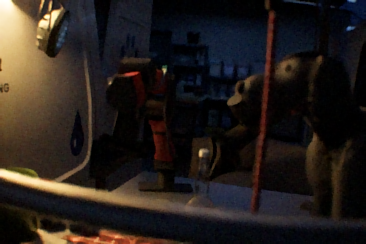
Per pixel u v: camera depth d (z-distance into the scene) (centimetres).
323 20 309.3
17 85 115.7
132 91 62.5
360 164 47.8
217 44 695.4
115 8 209.5
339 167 49.7
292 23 661.2
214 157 85.7
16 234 63.5
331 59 49.7
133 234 31.1
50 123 141.8
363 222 28.8
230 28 685.4
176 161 113.8
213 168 84.2
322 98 48.3
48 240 68.7
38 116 131.2
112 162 65.9
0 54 104.2
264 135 41.1
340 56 377.5
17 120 116.3
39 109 131.6
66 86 155.1
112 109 228.9
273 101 55.9
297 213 103.4
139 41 268.4
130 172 280.9
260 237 28.9
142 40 275.7
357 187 47.7
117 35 220.7
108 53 211.1
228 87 701.0
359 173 47.6
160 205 31.6
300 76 52.1
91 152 66.3
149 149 493.0
